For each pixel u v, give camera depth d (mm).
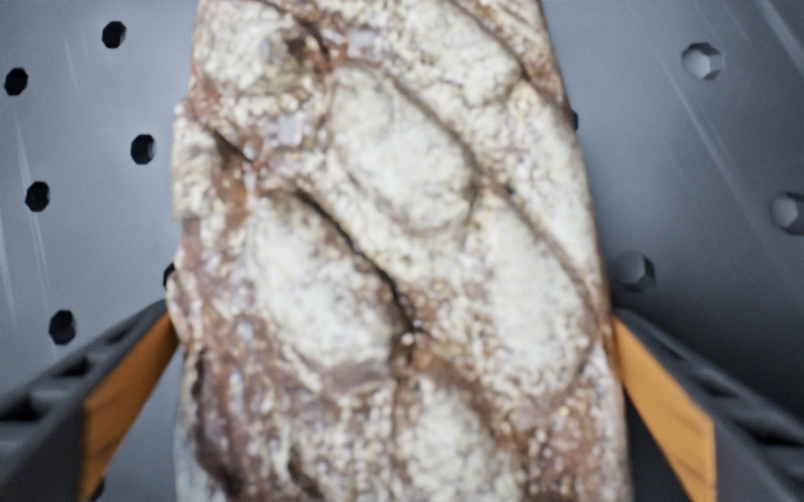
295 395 94
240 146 109
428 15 105
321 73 107
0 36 243
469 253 96
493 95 103
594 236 104
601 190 178
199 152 102
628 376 103
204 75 113
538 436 93
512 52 112
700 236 169
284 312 89
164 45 224
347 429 90
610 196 177
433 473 84
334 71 103
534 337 92
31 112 231
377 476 89
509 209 97
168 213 208
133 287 205
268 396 96
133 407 95
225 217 102
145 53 226
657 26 186
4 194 225
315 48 106
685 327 165
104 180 217
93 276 209
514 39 113
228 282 102
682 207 172
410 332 93
